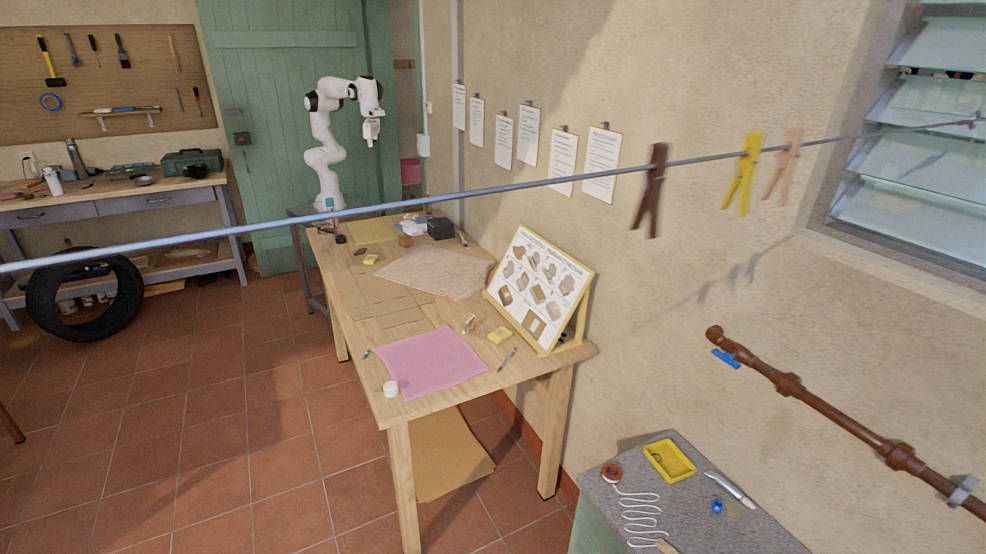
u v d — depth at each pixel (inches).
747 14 33.14
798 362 35.19
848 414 32.43
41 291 96.15
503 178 73.19
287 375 101.44
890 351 29.21
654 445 46.43
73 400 92.31
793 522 38.19
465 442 85.00
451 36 79.68
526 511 73.32
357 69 127.39
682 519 39.66
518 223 71.78
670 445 46.67
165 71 122.24
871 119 29.10
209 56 110.17
